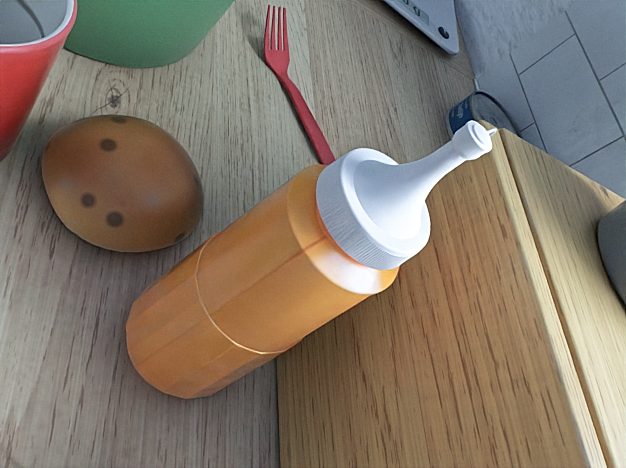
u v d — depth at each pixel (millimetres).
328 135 456
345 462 247
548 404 178
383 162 187
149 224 271
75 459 233
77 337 257
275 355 226
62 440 233
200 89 386
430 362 222
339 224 168
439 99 620
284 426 291
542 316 189
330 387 269
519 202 218
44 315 252
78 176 259
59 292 261
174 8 312
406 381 230
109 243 268
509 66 669
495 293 206
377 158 186
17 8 248
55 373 244
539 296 193
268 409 302
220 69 410
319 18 537
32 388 235
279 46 452
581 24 601
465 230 226
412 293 241
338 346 272
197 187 296
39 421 231
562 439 172
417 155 531
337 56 524
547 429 176
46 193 280
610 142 537
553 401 177
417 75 614
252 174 379
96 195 258
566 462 169
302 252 174
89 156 261
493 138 232
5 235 258
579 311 204
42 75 224
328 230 171
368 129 498
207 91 390
